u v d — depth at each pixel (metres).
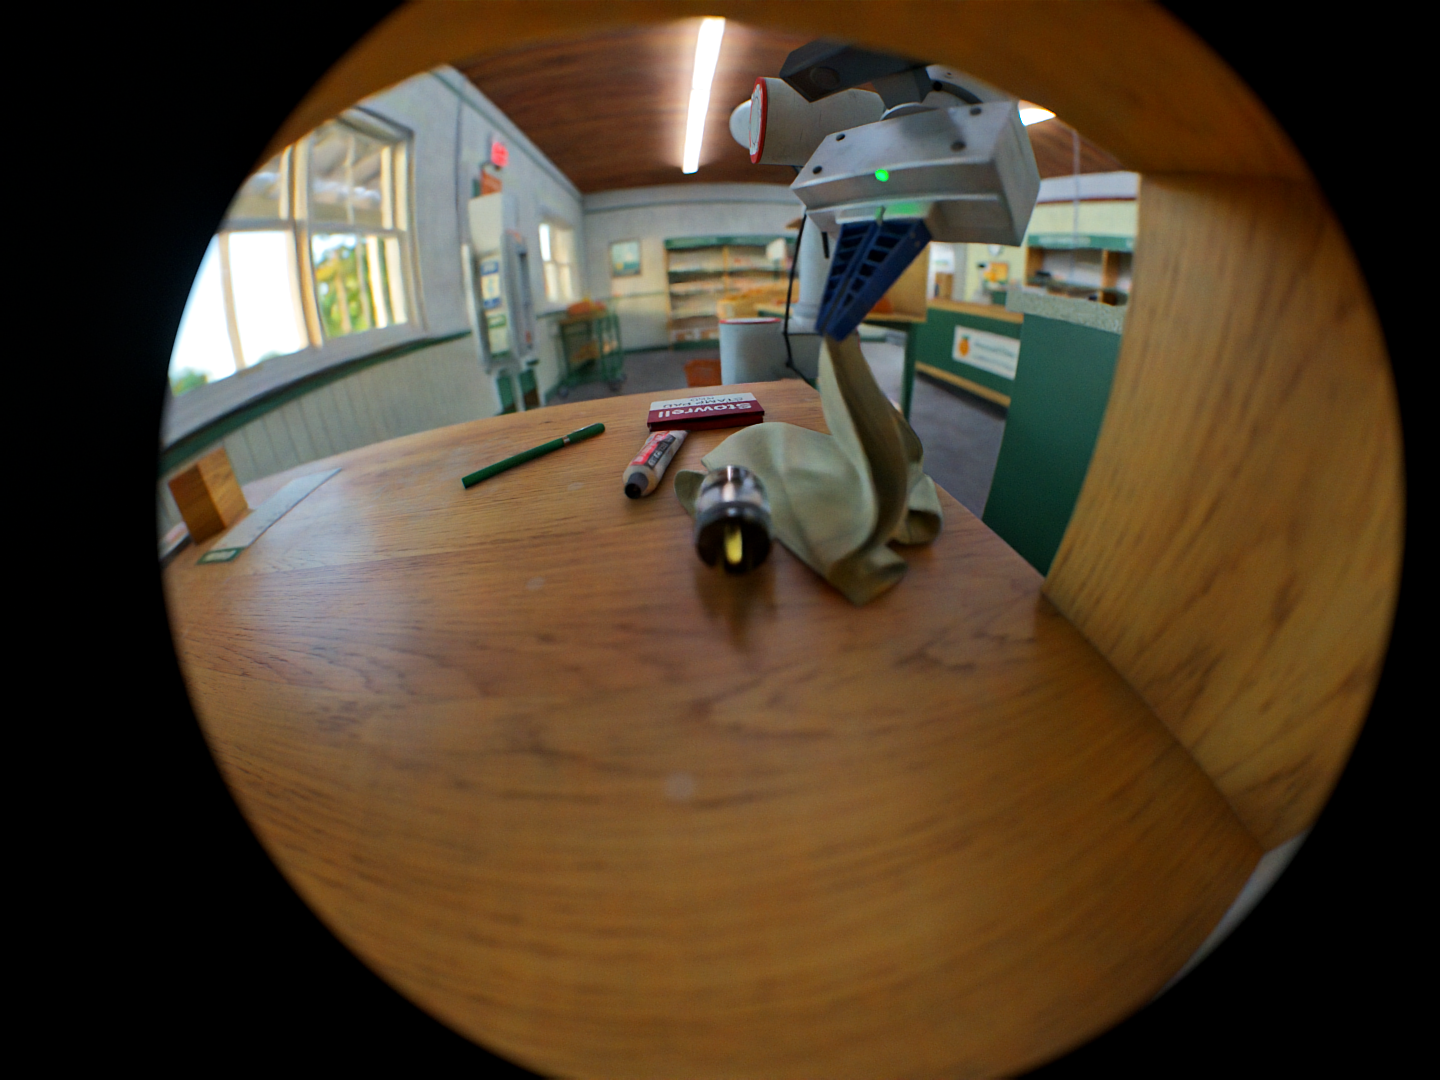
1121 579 0.119
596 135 2.673
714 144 3.400
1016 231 0.144
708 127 2.915
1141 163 0.064
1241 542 0.069
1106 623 0.126
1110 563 0.124
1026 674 0.126
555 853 0.072
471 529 0.213
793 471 0.234
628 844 0.079
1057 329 0.454
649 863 0.074
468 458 0.323
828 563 0.171
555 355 3.828
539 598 0.164
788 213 5.518
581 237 4.763
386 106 0.646
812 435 0.282
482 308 1.341
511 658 0.132
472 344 2.033
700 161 3.939
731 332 0.659
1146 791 0.073
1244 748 0.056
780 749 0.109
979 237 0.162
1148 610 0.106
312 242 0.604
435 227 1.406
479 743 0.097
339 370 0.889
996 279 4.745
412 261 1.293
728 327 0.658
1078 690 0.115
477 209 1.114
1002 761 0.098
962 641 0.144
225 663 0.069
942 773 0.098
